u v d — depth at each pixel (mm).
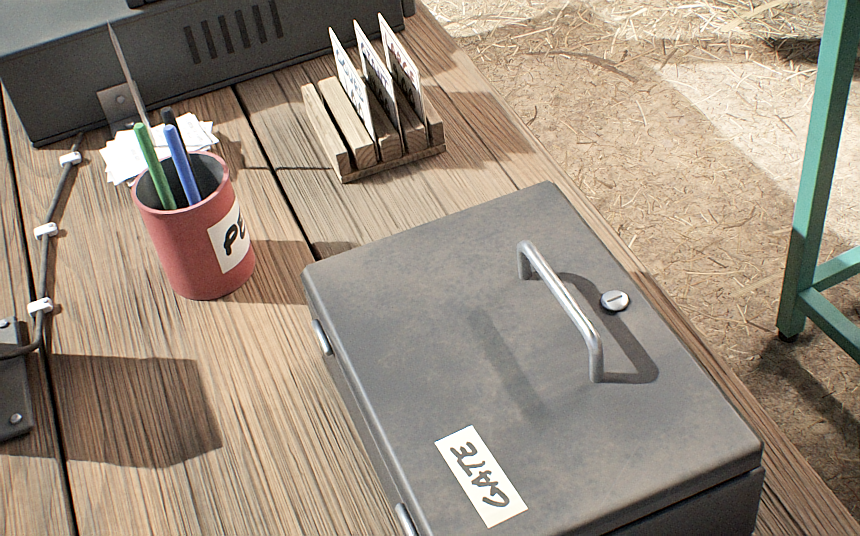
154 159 726
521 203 683
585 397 565
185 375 735
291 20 970
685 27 2609
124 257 833
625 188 2203
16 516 665
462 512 523
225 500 656
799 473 619
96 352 762
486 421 561
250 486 661
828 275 1777
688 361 574
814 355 1829
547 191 689
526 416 560
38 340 767
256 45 973
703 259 2029
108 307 794
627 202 2172
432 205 833
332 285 650
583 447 542
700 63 2492
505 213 678
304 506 646
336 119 887
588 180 2236
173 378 734
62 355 764
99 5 927
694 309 1940
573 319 564
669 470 525
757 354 1846
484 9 2781
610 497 519
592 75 2508
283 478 662
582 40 2621
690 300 1957
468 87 943
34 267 838
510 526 514
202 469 675
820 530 591
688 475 524
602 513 515
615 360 580
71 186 910
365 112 849
